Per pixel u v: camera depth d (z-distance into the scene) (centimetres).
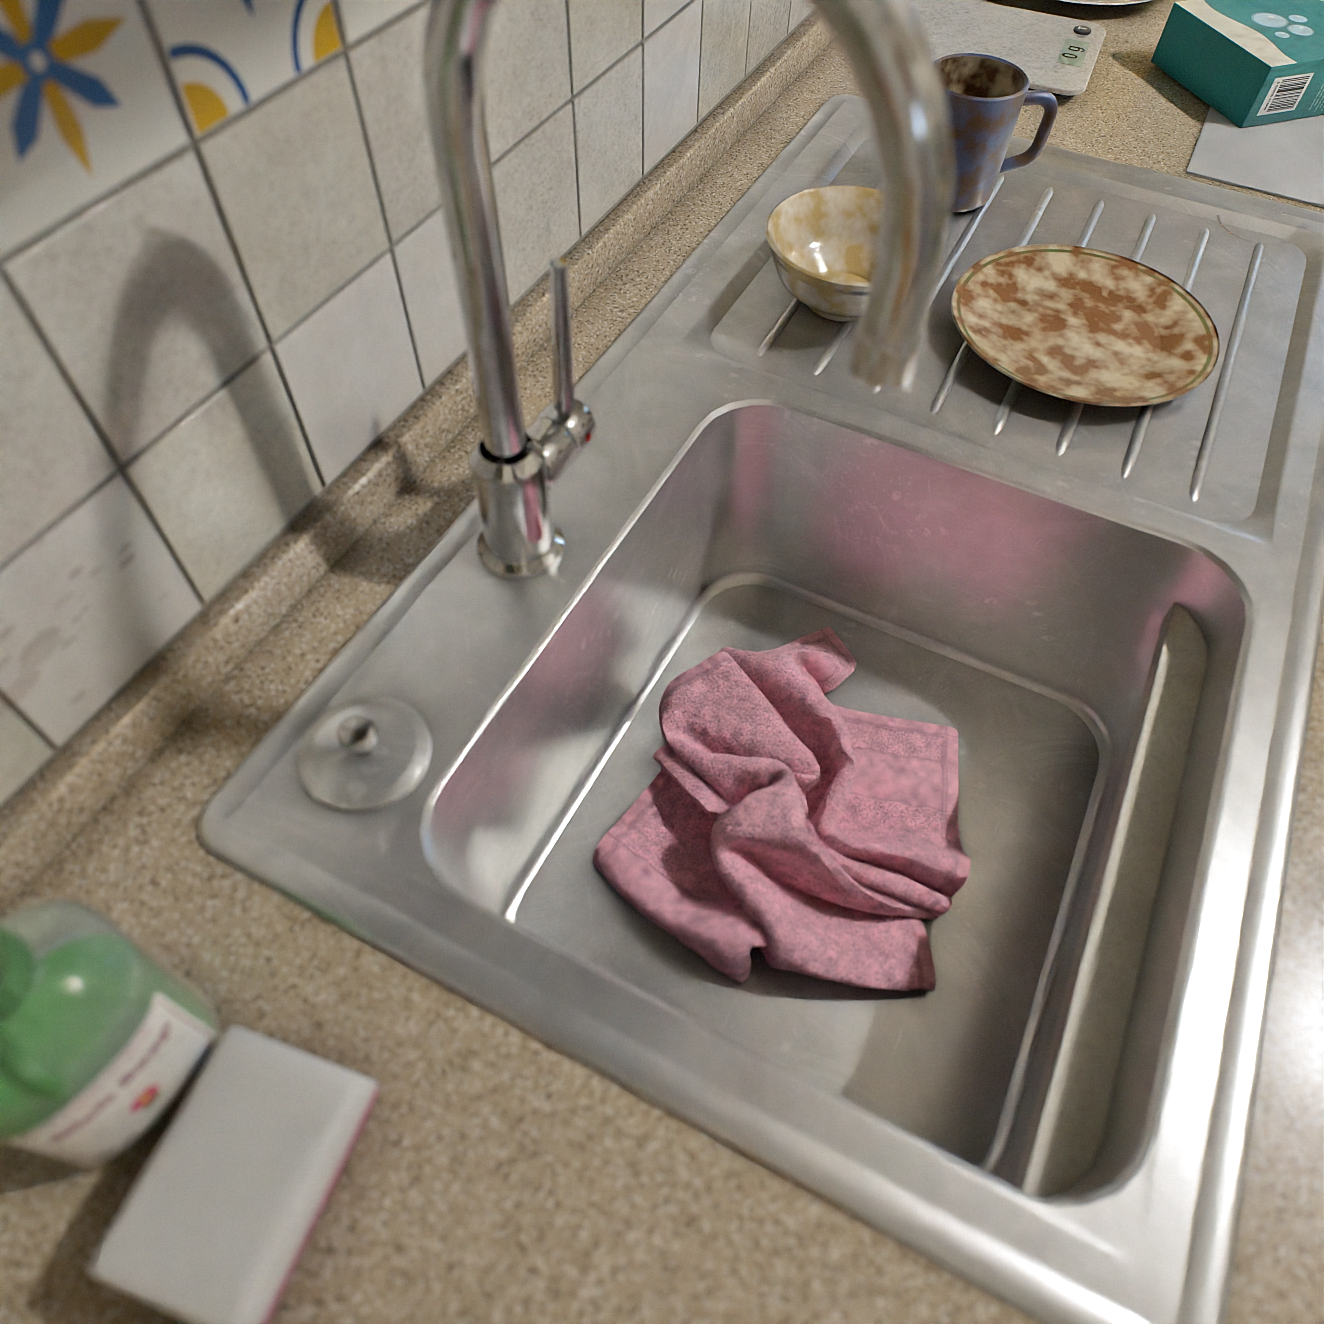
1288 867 47.7
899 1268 37.6
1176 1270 37.4
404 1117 40.4
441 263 57.6
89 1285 36.8
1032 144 81.2
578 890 63.9
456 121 36.8
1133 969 48.7
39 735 44.6
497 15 53.4
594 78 64.8
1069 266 75.9
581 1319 36.4
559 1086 41.2
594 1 61.3
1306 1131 40.8
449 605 55.9
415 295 56.5
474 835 55.1
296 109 43.6
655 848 64.9
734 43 82.3
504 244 62.8
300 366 50.2
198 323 43.3
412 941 44.2
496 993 42.9
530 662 54.0
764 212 81.0
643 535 62.6
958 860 60.9
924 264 32.3
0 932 31.4
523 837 62.0
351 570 57.7
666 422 65.4
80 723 46.2
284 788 48.8
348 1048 41.9
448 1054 41.9
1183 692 58.7
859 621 77.6
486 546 57.3
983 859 65.8
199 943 44.5
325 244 48.4
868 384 36.4
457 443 64.3
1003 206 83.4
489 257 41.7
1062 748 71.0
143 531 45.1
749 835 60.1
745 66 86.5
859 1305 36.9
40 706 43.7
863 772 68.8
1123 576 63.8
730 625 77.1
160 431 43.7
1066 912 63.4
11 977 30.9
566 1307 36.7
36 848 45.3
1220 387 69.4
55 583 41.8
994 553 67.4
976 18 100.9
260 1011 42.8
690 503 68.6
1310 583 57.9
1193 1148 40.0
